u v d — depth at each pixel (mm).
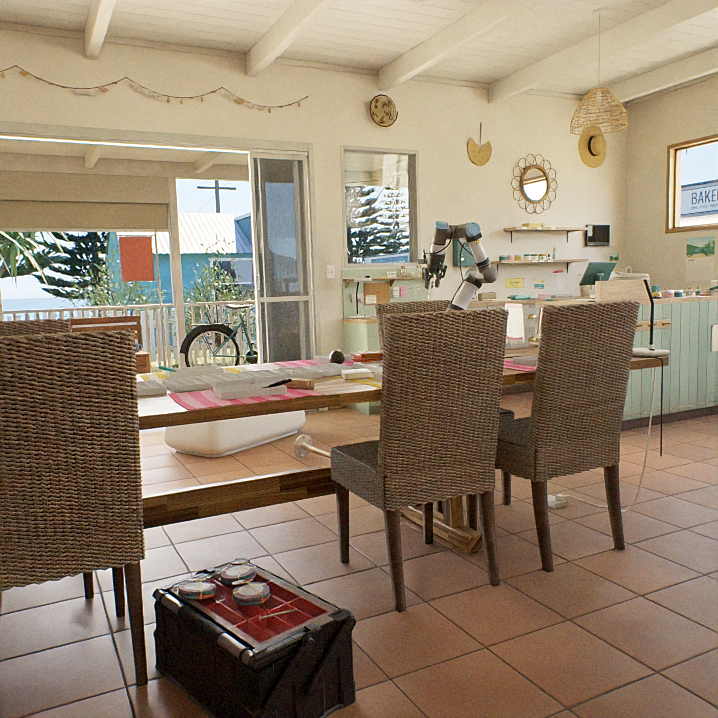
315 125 5597
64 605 2357
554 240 6858
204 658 1716
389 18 4678
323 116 5622
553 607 2219
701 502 3187
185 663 1804
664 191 6819
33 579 1747
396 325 2072
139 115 4975
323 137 5638
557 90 6618
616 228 7230
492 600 2280
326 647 1687
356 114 5755
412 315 2084
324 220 5706
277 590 1962
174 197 7780
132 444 1793
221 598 1959
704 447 4189
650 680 1805
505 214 6553
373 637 2068
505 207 6546
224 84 5233
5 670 1963
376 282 5958
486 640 2029
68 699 1811
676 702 1710
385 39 5074
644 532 2839
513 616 2168
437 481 2282
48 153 7082
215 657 1678
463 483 2331
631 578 2412
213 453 4313
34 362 1616
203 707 1736
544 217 6774
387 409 2144
